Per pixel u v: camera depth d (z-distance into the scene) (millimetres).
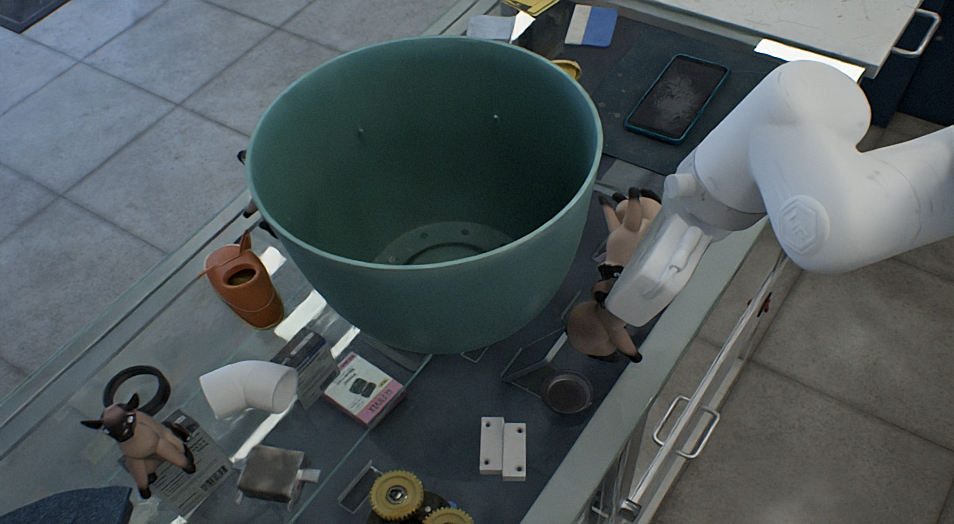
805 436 1748
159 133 2474
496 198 930
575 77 1088
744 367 1859
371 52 803
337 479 1242
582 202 676
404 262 922
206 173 2356
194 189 2320
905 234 513
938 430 1736
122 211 2287
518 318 756
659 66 1100
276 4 2840
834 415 1773
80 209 2302
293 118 787
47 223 2278
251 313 860
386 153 897
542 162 861
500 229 940
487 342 784
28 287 2143
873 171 511
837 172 505
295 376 827
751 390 1823
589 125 736
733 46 1150
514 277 677
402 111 867
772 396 1810
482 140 892
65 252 2208
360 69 812
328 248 872
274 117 761
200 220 2246
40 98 2614
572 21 1168
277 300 881
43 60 2734
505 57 797
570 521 744
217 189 2314
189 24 2803
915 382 1808
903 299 1940
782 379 1834
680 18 1177
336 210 884
